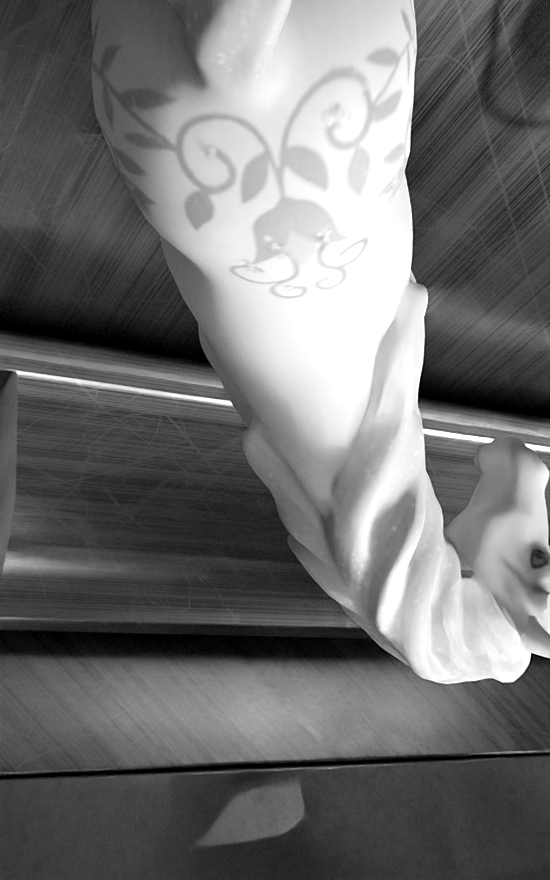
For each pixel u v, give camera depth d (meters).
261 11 0.080
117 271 0.218
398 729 0.380
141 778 0.325
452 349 0.265
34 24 0.165
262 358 0.127
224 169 0.097
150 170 0.099
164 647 0.350
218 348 0.133
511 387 0.287
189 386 0.225
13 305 0.222
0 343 0.217
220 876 0.322
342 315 0.120
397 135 0.100
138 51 0.093
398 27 0.096
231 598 0.345
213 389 0.227
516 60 0.188
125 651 0.342
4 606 0.307
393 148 0.100
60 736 0.317
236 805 0.336
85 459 0.272
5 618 0.307
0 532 0.070
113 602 0.324
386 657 0.393
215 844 0.326
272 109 0.093
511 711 0.410
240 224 0.101
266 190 0.098
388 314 0.127
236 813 0.335
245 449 0.143
